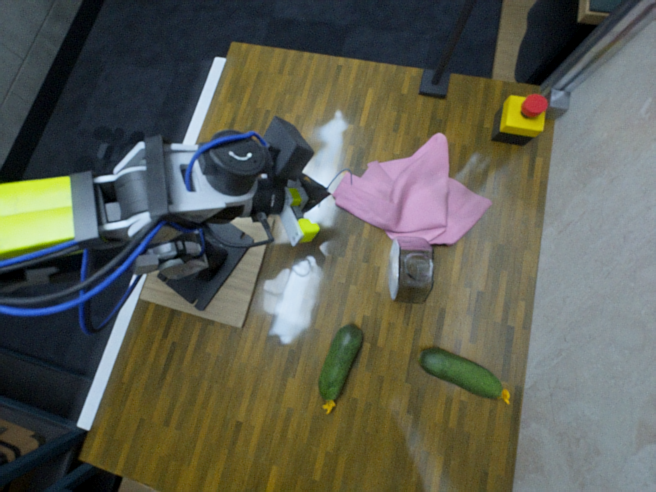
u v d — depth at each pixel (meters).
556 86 0.512
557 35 1.161
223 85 0.628
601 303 0.357
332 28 1.556
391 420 0.463
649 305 0.301
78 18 1.631
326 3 1.595
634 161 0.358
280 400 0.484
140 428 0.495
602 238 0.378
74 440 0.859
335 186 0.555
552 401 0.395
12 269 0.214
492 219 0.515
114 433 0.497
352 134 0.575
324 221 0.543
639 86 0.376
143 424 0.496
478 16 1.489
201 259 0.459
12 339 1.350
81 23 1.651
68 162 1.529
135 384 0.511
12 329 1.360
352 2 1.580
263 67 0.629
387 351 0.485
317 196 0.385
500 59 1.182
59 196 0.241
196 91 1.550
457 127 0.558
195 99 1.540
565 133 0.504
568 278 0.419
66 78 1.639
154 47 1.640
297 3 1.613
